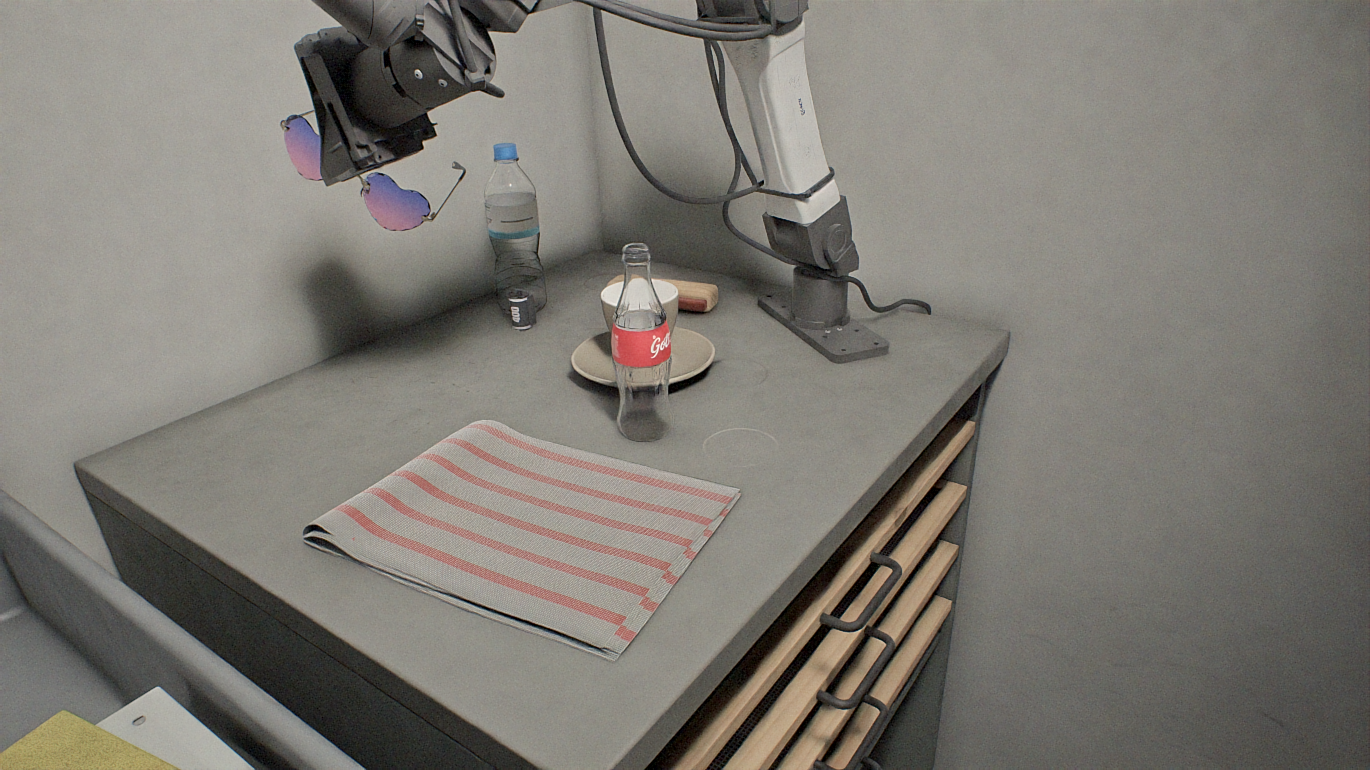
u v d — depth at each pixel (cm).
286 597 58.9
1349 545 86.0
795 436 76.2
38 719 62.9
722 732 61.4
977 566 113.0
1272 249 80.0
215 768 45.3
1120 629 104.4
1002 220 93.5
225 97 80.3
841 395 82.9
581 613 55.2
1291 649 93.3
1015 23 85.2
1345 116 73.2
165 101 76.2
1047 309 94.4
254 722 47.1
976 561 112.8
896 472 73.7
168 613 77.6
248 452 77.1
